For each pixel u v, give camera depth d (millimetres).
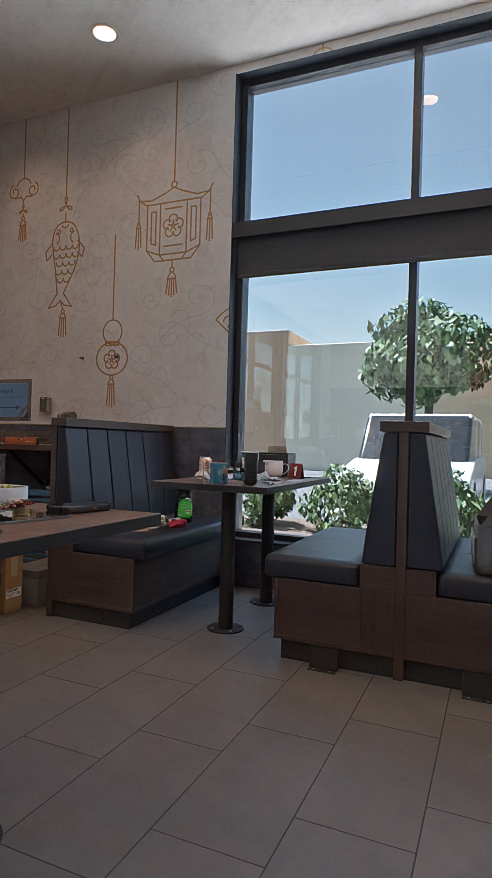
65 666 2477
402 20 3584
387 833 1464
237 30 3712
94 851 1370
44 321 4698
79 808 1528
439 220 3546
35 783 1633
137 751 1816
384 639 2452
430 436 2559
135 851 1374
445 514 2727
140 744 1859
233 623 3115
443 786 1675
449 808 1574
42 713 2049
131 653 2650
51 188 4696
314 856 1375
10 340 4839
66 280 4617
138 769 1717
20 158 4834
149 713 2072
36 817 1487
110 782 1648
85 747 1831
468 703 2229
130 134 4401
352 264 3748
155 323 4280
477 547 2382
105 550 3026
